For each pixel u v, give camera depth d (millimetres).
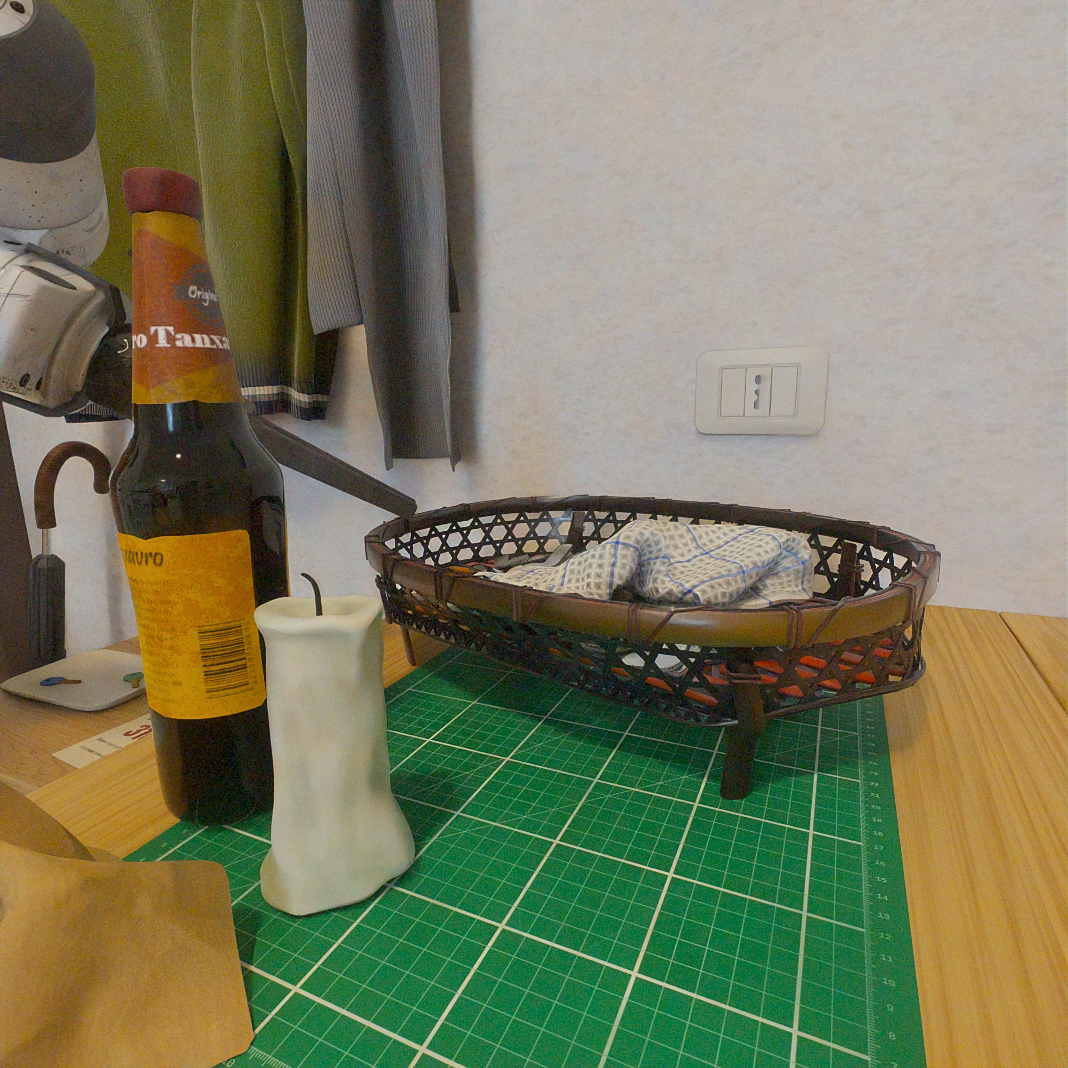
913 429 566
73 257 447
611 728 375
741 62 564
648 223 624
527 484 735
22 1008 172
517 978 215
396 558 398
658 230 621
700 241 607
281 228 715
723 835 282
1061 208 496
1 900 180
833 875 258
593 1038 194
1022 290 516
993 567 562
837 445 594
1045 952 223
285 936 234
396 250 714
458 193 698
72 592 1158
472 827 291
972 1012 202
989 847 274
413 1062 188
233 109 688
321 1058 190
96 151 412
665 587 381
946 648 485
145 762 355
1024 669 446
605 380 673
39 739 736
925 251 537
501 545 600
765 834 283
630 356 657
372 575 858
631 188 624
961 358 542
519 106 652
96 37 810
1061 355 514
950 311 538
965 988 210
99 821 306
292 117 675
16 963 173
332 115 604
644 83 600
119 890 195
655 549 390
